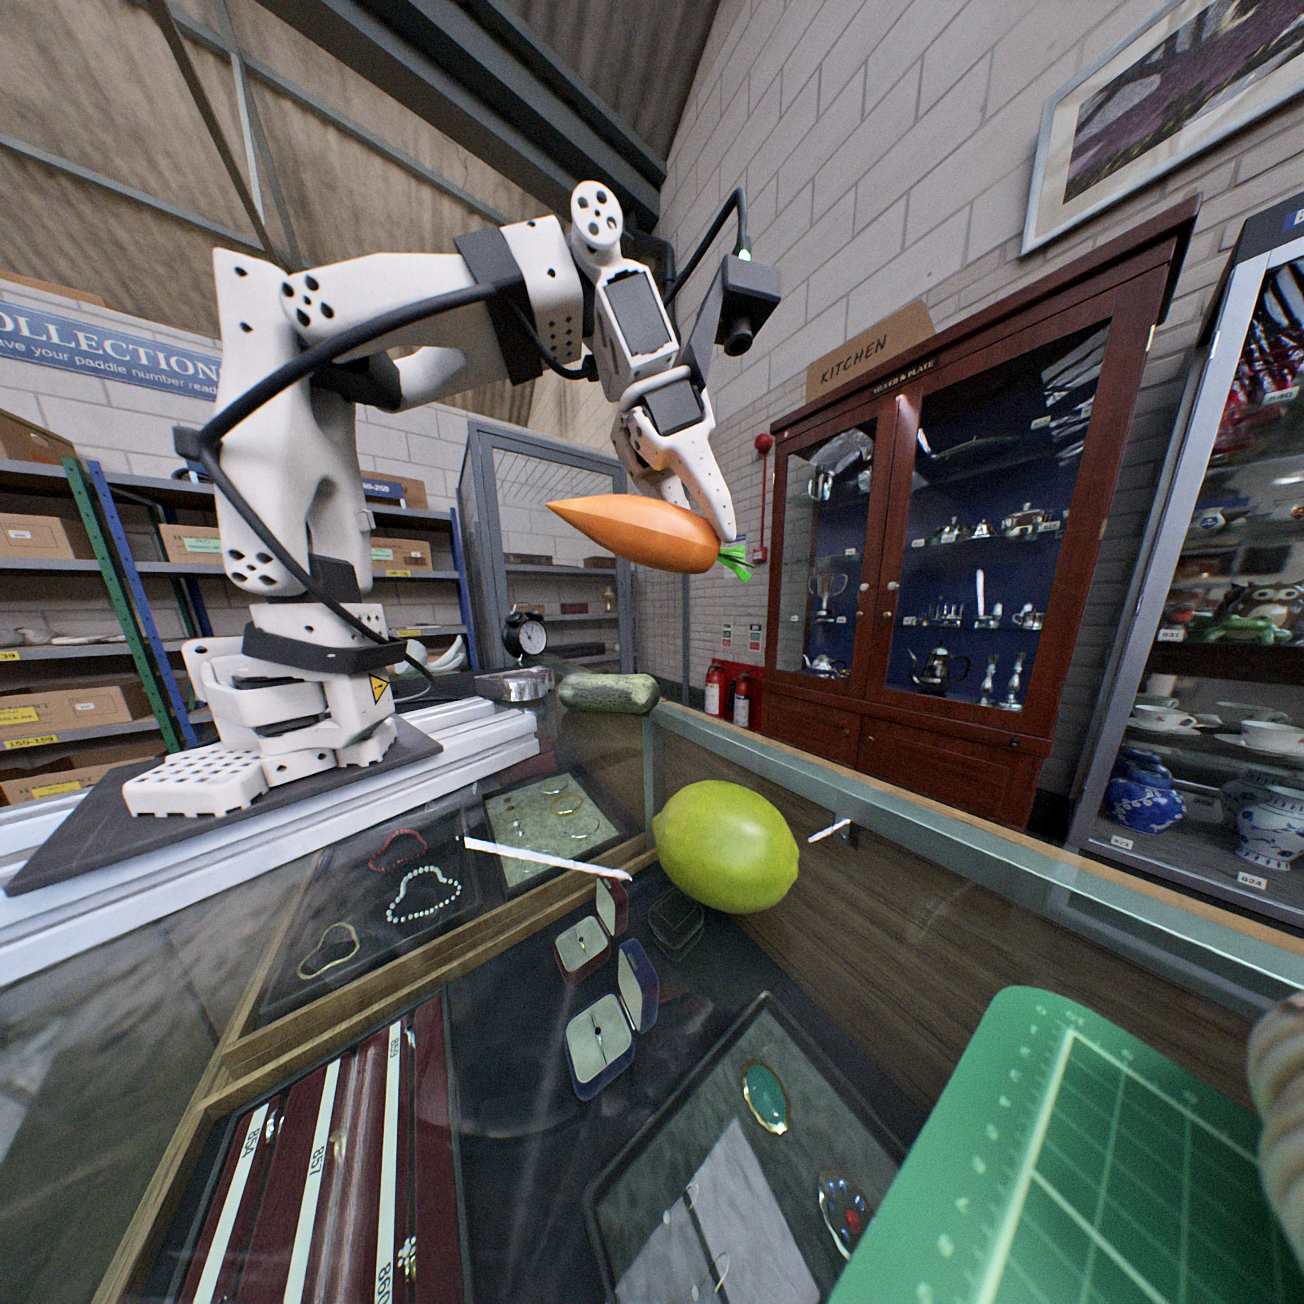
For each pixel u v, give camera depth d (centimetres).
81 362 155.4
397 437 232.7
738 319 17.2
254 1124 23.4
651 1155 22.9
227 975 87.9
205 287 327.2
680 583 283.5
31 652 136.1
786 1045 28.8
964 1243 6.4
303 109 259.8
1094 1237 6.4
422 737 23.5
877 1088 26.4
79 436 158.5
